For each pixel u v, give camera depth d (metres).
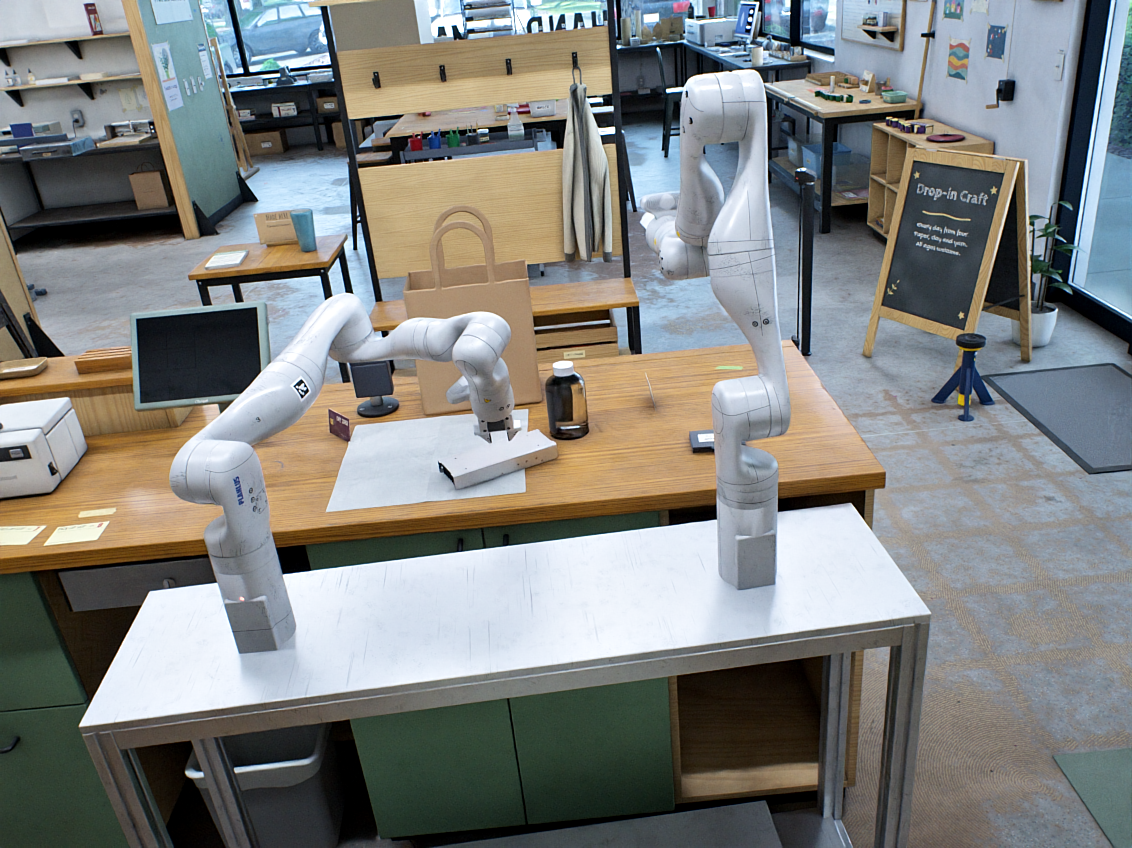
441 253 2.015
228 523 1.293
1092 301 4.537
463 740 1.910
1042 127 4.613
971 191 3.861
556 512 1.644
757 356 1.342
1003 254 4.017
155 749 2.095
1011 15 4.804
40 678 1.795
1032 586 2.766
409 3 9.625
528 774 1.960
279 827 2.077
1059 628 2.591
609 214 4.078
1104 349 4.247
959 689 2.415
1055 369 4.088
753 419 1.310
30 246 8.230
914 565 2.910
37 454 1.797
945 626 2.640
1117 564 2.824
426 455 1.846
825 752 1.842
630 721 1.907
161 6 7.577
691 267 1.517
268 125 12.307
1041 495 3.204
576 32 3.877
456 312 1.924
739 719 2.228
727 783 2.059
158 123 7.494
